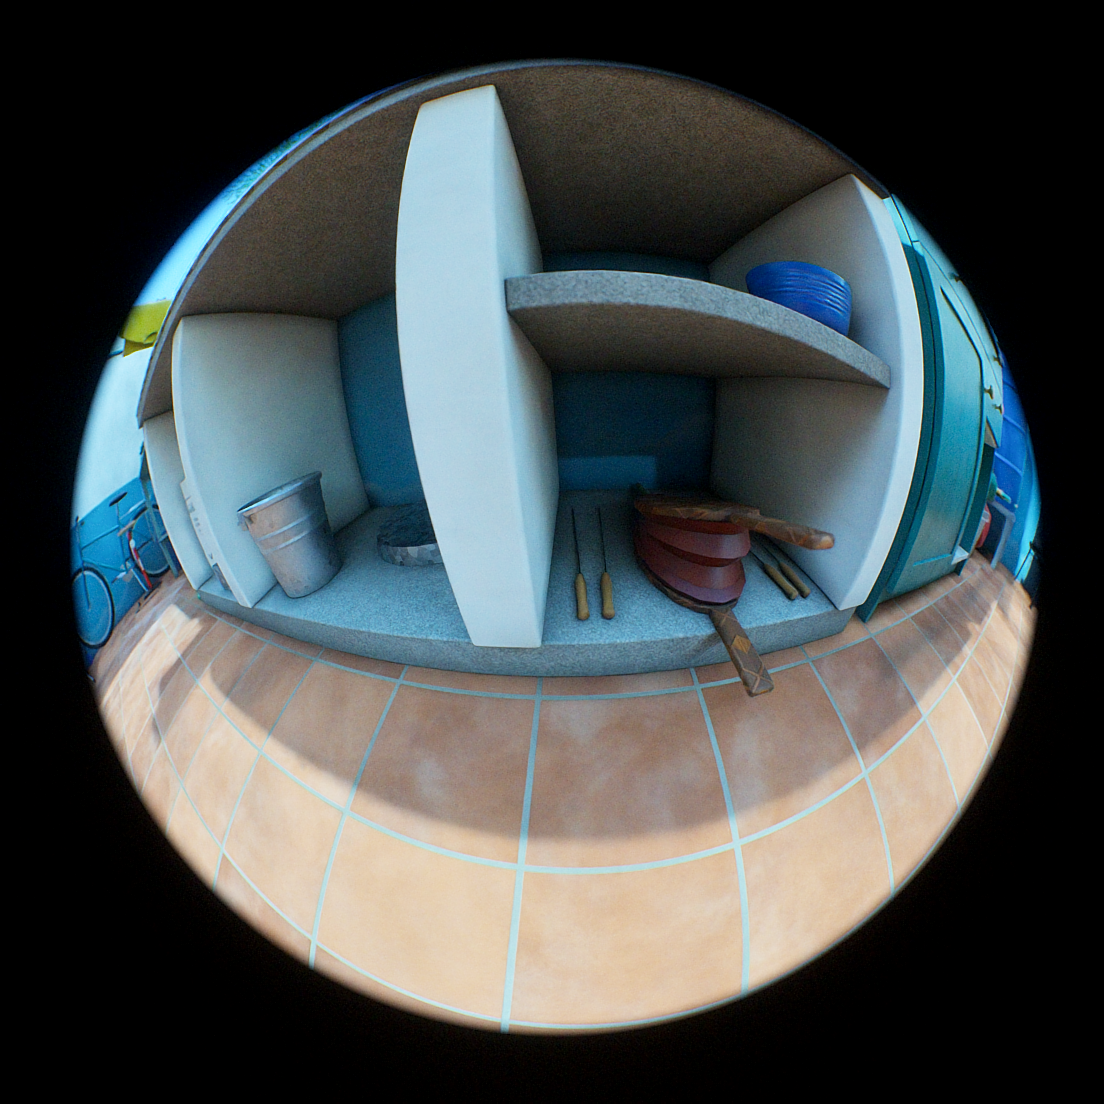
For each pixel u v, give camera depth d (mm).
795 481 348
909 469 138
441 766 220
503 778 213
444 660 326
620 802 184
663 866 117
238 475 299
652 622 305
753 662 218
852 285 90
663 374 570
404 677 325
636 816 168
